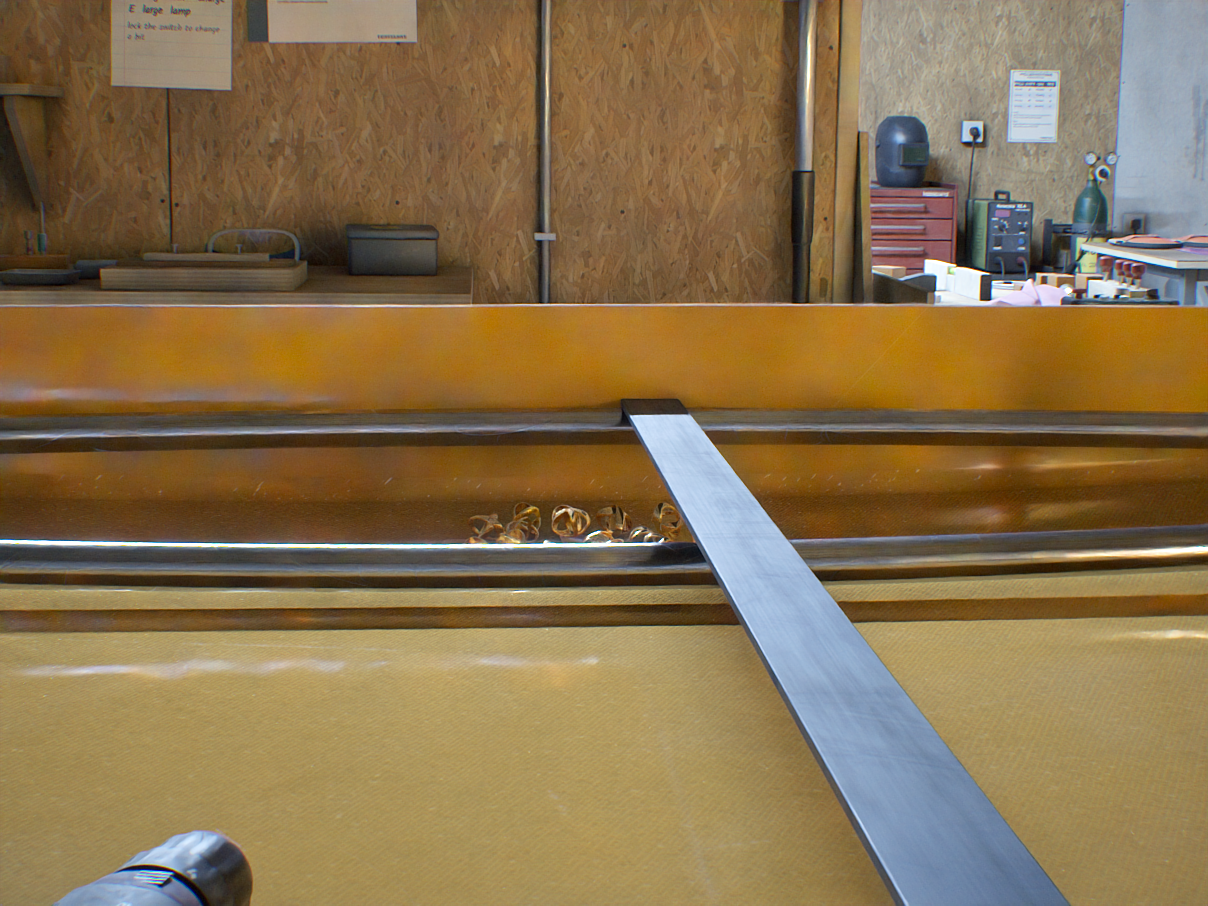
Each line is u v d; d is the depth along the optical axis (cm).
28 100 331.0
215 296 293.1
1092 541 133.2
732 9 350.1
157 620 124.2
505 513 161.9
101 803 90.7
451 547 129.7
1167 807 92.5
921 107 818.6
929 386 171.9
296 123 348.4
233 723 103.4
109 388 162.9
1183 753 100.4
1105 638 122.9
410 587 129.0
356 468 166.7
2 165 346.3
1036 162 825.6
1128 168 828.4
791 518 160.8
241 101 347.2
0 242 348.5
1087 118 823.9
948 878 60.2
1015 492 171.3
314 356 164.7
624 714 106.6
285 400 165.0
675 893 81.7
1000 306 171.6
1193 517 159.3
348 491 166.5
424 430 162.6
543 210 351.5
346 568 127.9
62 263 328.4
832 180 356.3
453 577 128.9
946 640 122.6
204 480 165.1
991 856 62.1
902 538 133.1
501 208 353.2
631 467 169.7
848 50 352.5
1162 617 127.9
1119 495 169.1
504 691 110.6
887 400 171.6
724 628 125.3
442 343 165.9
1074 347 173.0
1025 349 172.5
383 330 165.0
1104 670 115.7
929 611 129.9
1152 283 837.2
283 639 120.6
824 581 132.1
